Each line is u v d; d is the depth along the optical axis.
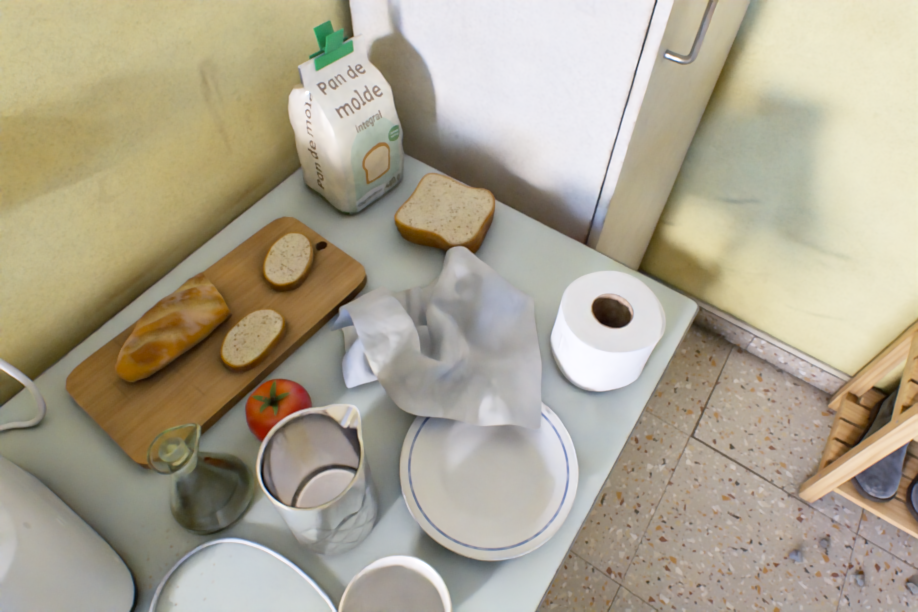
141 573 0.583
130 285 0.780
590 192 0.830
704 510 1.376
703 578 1.290
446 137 0.926
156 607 0.567
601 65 0.690
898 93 1.031
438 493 0.629
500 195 0.943
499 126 0.846
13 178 0.594
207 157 0.788
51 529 0.467
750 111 1.199
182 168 0.762
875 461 1.184
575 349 0.671
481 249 0.840
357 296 0.785
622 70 0.679
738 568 1.305
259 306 0.751
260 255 0.799
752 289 1.494
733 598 1.270
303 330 0.733
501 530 0.607
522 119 0.813
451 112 0.883
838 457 1.351
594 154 0.782
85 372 0.689
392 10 0.817
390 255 0.828
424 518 0.606
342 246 0.834
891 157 1.106
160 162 0.730
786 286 1.430
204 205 0.823
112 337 0.736
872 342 1.396
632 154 0.796
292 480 0.598
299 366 0.722
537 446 0.664
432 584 0.562
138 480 0.635
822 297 1.393
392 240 0.844
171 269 0.827
